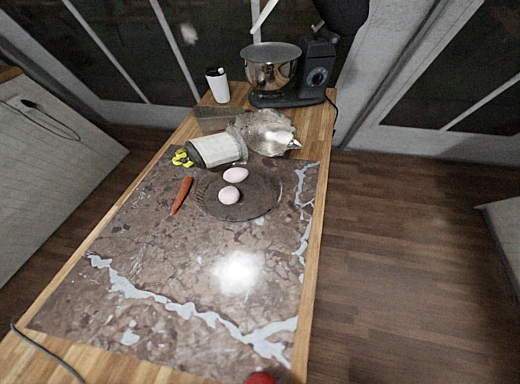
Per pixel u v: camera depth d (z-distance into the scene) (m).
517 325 1.014
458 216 1.377
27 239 1.245
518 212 1.137
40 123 1.163
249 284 0.384
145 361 0.322
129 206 0.496
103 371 0.316
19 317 1.090
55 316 0.361
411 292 1.113
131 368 0.317
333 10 0.463
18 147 1.097
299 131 0.650
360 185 1.553
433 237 1.294
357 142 1.697
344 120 1.468
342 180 1.586
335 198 1.489
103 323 0.353
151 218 0.474
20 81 1.040
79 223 1.420
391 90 1.158
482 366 0.927
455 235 1.298
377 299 1.097
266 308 0.360
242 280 0.389
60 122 1.258
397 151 1.721
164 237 0.445
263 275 0.393
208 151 0.439
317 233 0.442
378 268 1.191
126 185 1.613
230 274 0.396
